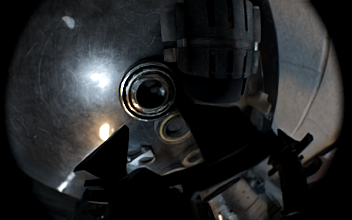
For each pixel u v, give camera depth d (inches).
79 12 4.04
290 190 3.27
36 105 4.89
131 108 6.91
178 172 2.39
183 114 2.78
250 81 12.92
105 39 5.75
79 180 10.15
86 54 5.63
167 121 9.56
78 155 8.56
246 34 3.56
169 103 7.79
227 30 3.51
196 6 3.42
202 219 2.44
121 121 8.89
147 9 5.75
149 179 2.50
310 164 3.61
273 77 11.61
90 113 7.50
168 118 9.49
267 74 12.41
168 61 6.53
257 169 62.16
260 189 80.98
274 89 12.76
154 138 11.07
